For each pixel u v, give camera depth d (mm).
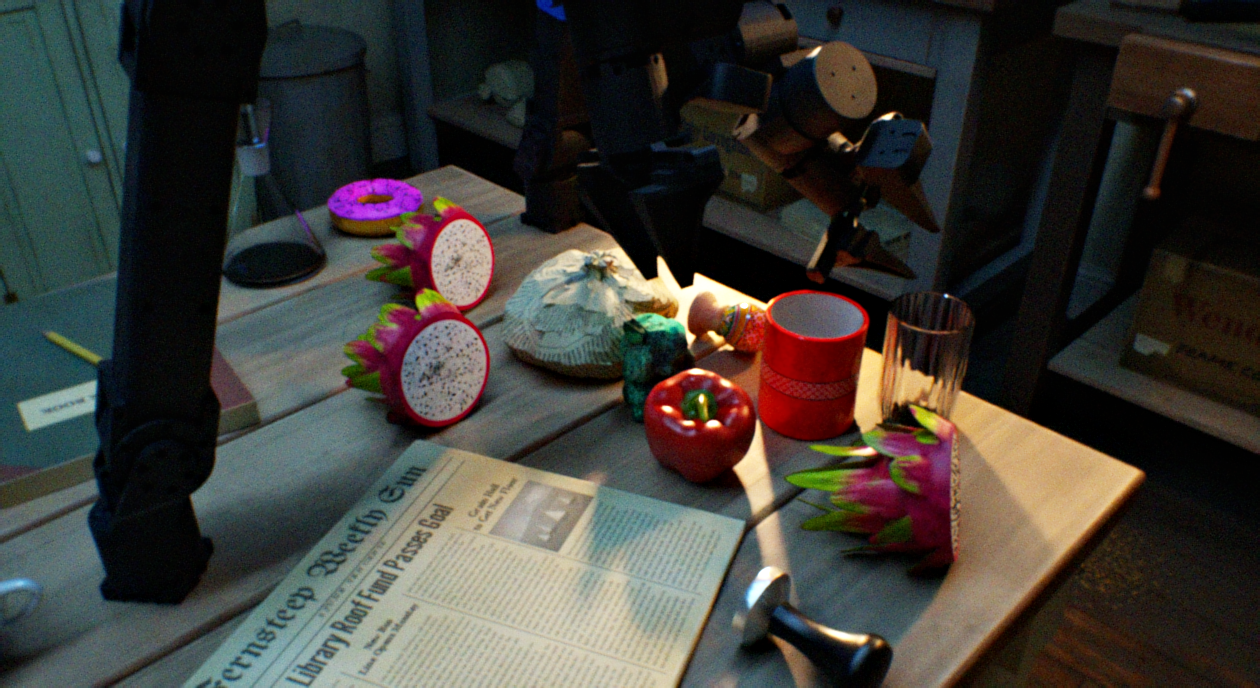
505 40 3692
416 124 3313
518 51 3753
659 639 642
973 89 1947
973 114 1986
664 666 624
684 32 689
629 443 829
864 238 857
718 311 940
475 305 1018
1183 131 1723
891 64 2039
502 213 1204
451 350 829
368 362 829
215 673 616
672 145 712
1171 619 1764
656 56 675
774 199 2642
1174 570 1866
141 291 580
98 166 2279
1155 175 1598
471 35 3580
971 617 673
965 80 1931
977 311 2668
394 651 631
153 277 579
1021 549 728
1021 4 1987
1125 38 1590
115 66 2225
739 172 2635
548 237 1151
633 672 620
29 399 833
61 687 617
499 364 927
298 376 906
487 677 615
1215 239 1968
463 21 3534
